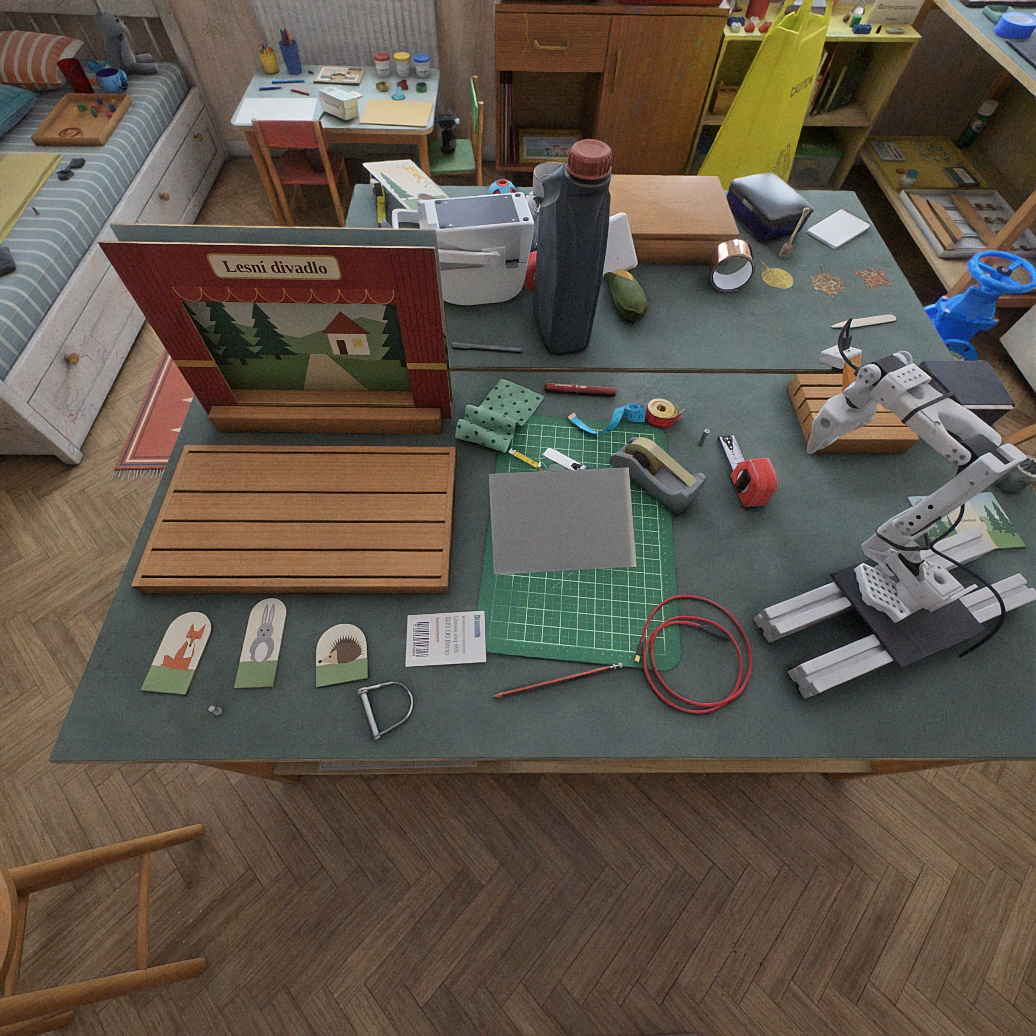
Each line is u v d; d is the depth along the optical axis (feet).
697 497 2.982
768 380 3.449
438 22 7.926
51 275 5.790
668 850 4.255
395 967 3.864
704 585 2.712
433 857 4.203
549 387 3.328
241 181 9.013
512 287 3.691
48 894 4.050
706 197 4.074
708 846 4.274
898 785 4.524
